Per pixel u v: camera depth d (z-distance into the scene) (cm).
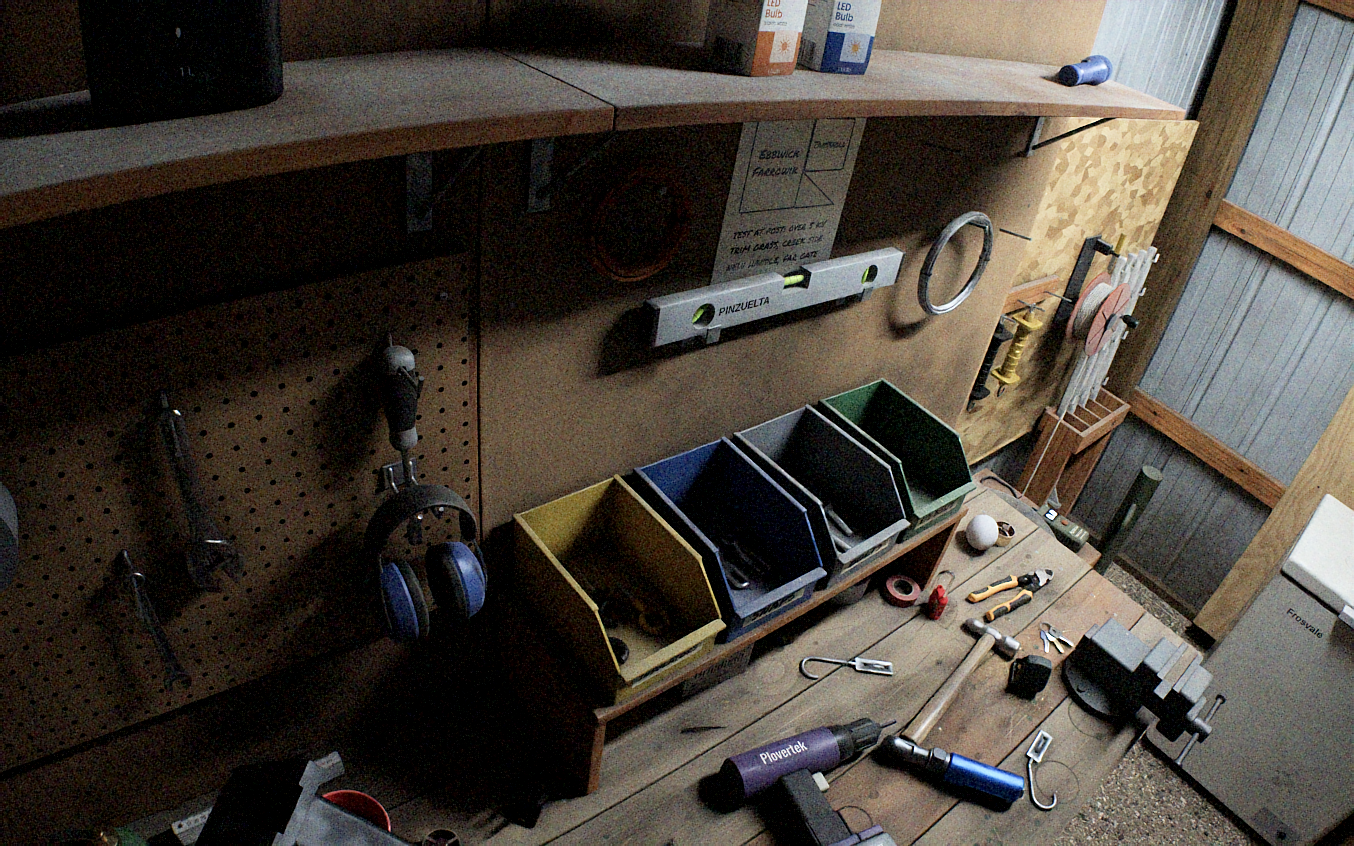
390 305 68.3
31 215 31.8
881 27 89.0
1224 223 222.7
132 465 59.7
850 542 116.6
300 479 71.8
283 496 71.6
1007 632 132.7
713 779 104.0
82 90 44.7
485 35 62.2
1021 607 138.0
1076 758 112.1
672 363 99.8
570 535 103.9
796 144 91.3
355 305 66.0
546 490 98.2
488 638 107.5
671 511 100.2
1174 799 202.7
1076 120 158.3
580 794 99.4
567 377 90.0
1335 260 197.2
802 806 96.4
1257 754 186.0
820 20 68.5
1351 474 196.8
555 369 88.2
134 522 62.4
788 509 105.6
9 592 56.9
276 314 61.7
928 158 109.2
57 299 50.9
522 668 104.0
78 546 59.7
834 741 104.5
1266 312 222.6
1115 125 171.7
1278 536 219.9
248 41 40.3
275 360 63.8
